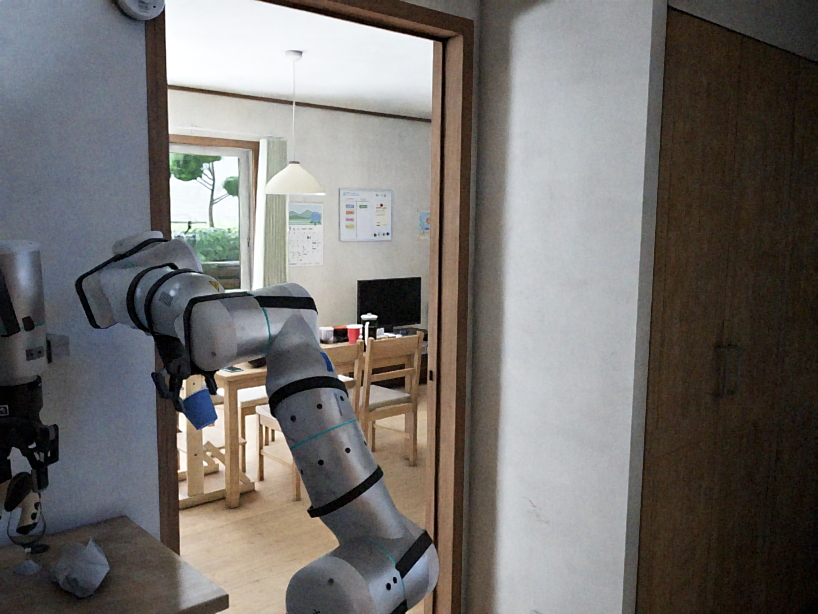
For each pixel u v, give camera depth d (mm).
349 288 7100
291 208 6577
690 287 2170
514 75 2237
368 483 1016
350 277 7094
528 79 2199
